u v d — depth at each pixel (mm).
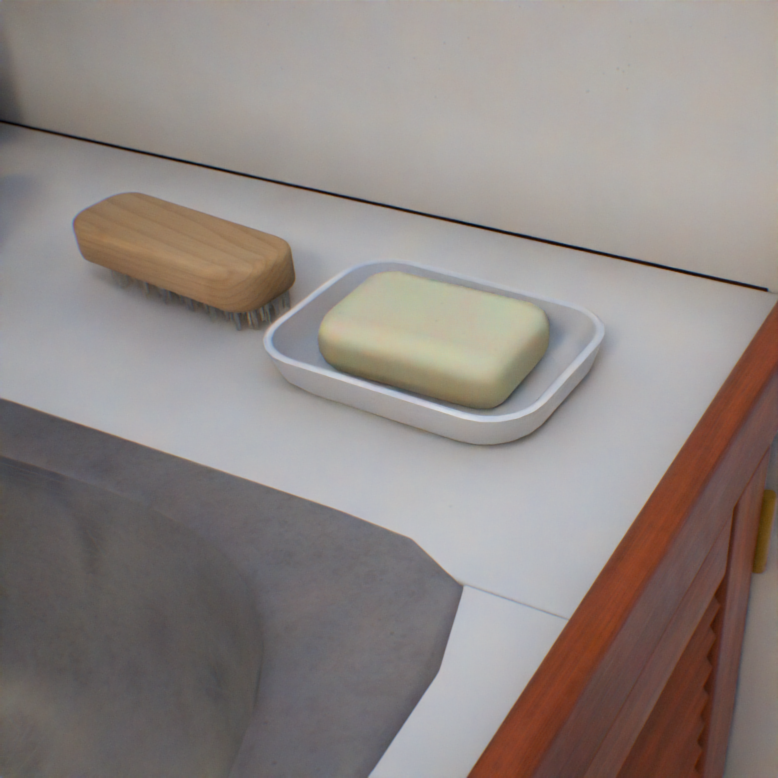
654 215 497
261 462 412
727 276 499
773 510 532
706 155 470
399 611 353
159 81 578
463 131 515
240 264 455
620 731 407
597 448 414
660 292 495
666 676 450
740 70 444
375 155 545
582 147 494
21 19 595
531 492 397
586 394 439
